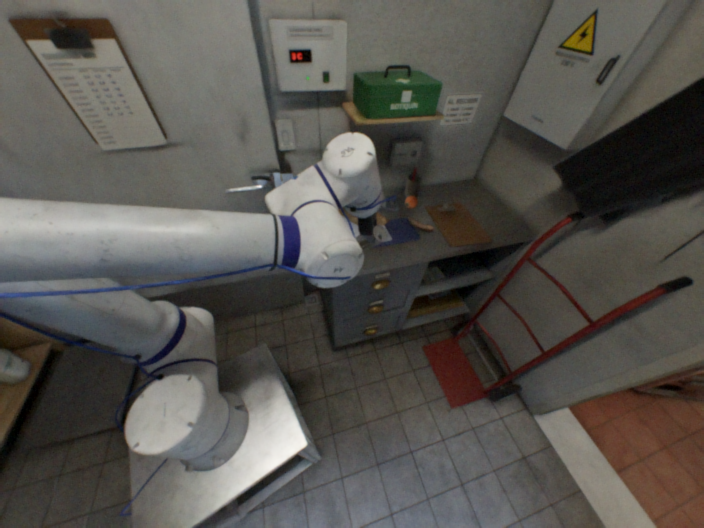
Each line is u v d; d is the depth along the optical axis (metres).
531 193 1.252
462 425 1.458
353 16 0.874
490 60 1.107
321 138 1.157
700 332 0.785
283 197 0.464
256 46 0.860
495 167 1.433
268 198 0.472
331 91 1.027
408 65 0.932
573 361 1.203
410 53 1.004
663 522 1.207
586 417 1.505
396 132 1.236
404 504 1.227
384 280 1.186
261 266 0.344
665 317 0.859
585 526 1.192
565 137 0.962
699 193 0.736
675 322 0.837
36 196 0.935
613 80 0.797
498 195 1.450
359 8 0.863
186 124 0.902
